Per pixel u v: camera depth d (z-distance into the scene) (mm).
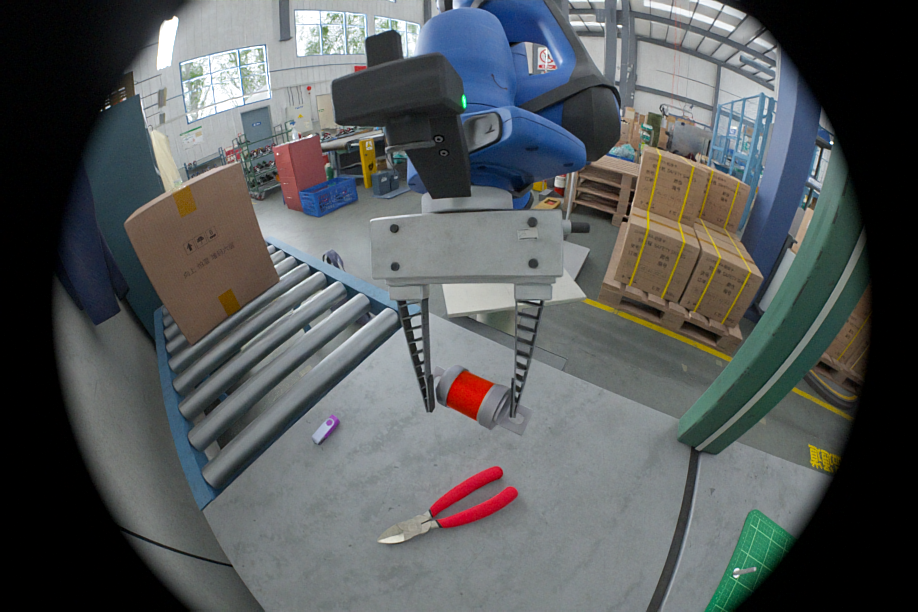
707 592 136
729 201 1294
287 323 603
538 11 194
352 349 545
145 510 188
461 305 633
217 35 2707
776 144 844
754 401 225
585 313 1530
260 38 3647
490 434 399
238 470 343
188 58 2495
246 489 291
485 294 662
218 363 528
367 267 1957
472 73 150
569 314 1528
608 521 272
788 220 929
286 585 191
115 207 447
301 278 800
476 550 263
